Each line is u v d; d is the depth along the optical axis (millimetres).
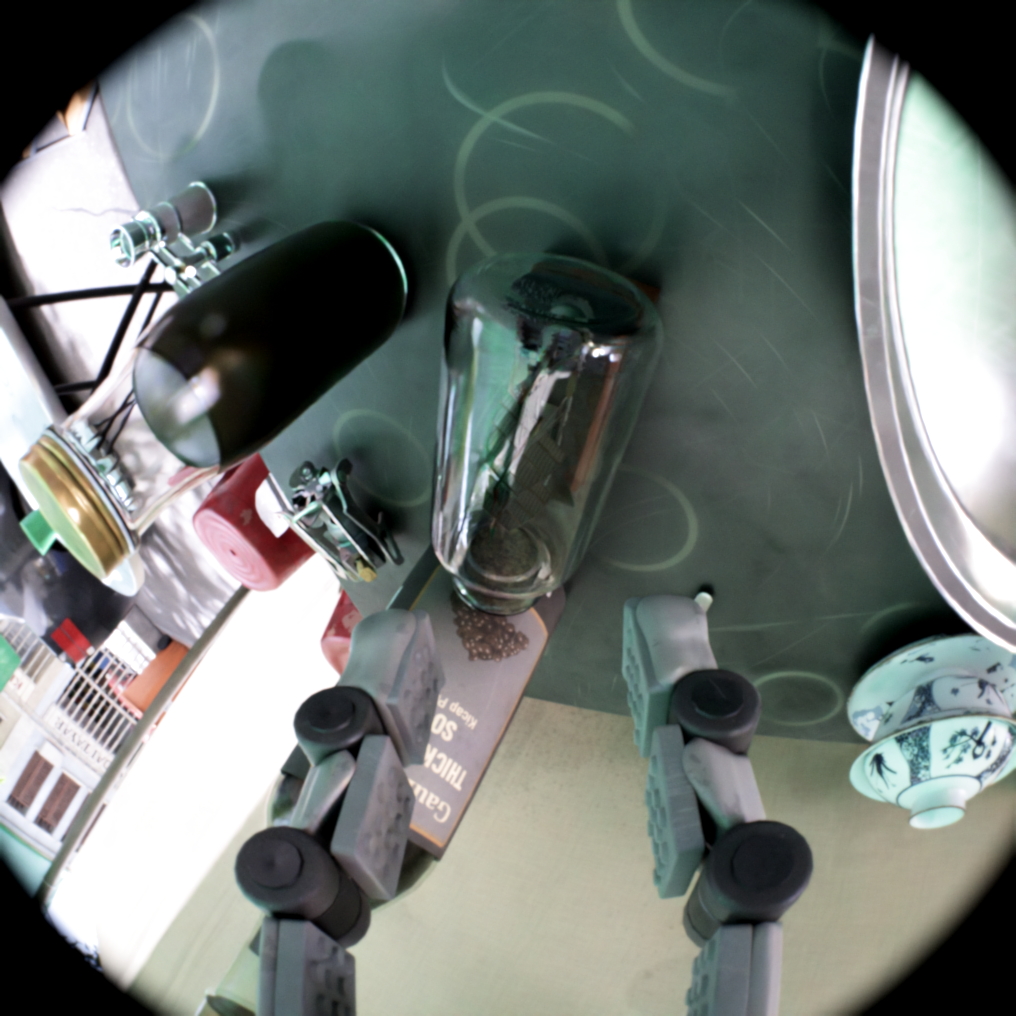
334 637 775
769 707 289
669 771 61
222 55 139
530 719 1070
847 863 625
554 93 127
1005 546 150
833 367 152
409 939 753
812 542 202
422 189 168
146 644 4868
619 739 990
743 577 231
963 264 103
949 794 156
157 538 2884
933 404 137
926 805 161
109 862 962
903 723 180
